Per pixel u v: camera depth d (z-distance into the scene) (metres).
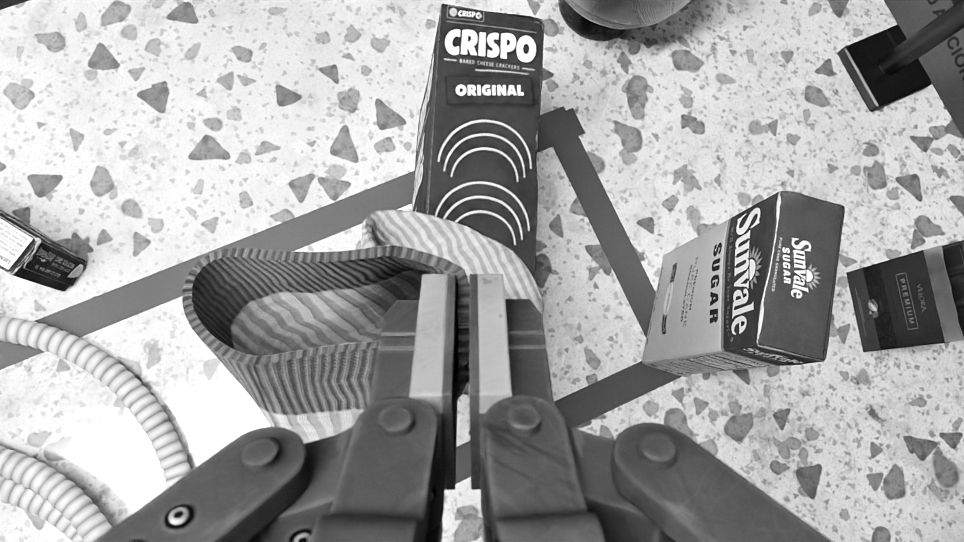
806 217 0.389
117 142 0.528
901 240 0.588
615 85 0.585
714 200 0.575
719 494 0.092
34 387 0.489
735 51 0.604
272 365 0.153
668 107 0.587
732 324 0.407
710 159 0.582
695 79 0.595
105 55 0.540
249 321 0.186
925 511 0.546
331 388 0.159
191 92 0.542
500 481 0.094
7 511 0.473
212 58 0.549
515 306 0.136
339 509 0.090
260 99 0.548
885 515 0.542
